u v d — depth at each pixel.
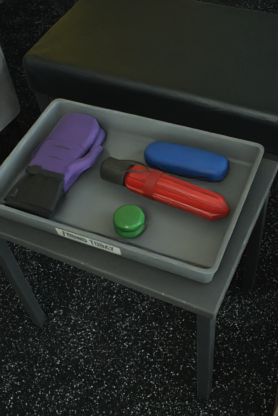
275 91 0.982
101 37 1.153
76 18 1.215
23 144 0.971
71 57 1.117
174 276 0.814
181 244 0.846
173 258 0.831
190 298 0.787
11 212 0.867
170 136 0.978
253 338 1.196
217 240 0.845
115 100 1.103
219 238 0.847
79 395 1.151
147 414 1.111
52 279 1.349
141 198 0.916
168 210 0.893
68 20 1.213
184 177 0.938
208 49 1.087
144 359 1.190
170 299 0.796
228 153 0.946
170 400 1.125
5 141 1.704
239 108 0.973
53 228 0.861
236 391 1.124
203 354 0.926
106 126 1.032
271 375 1.138
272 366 1.151
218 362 1.168
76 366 1.194
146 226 0.876
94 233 0.877
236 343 1.193
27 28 2.131
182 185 0.864
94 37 1.156
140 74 1.057
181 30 1.141
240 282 1.292
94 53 1.117
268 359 1.162
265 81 1.004
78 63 1.102
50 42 1.164
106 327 1.249
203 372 0.995
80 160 0.924
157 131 0.983
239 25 1.135
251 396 1.114
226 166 0.902
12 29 2.137
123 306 1.281
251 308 1.245
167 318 1.249
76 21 1.206
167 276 0.815
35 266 1.380
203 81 1.023
